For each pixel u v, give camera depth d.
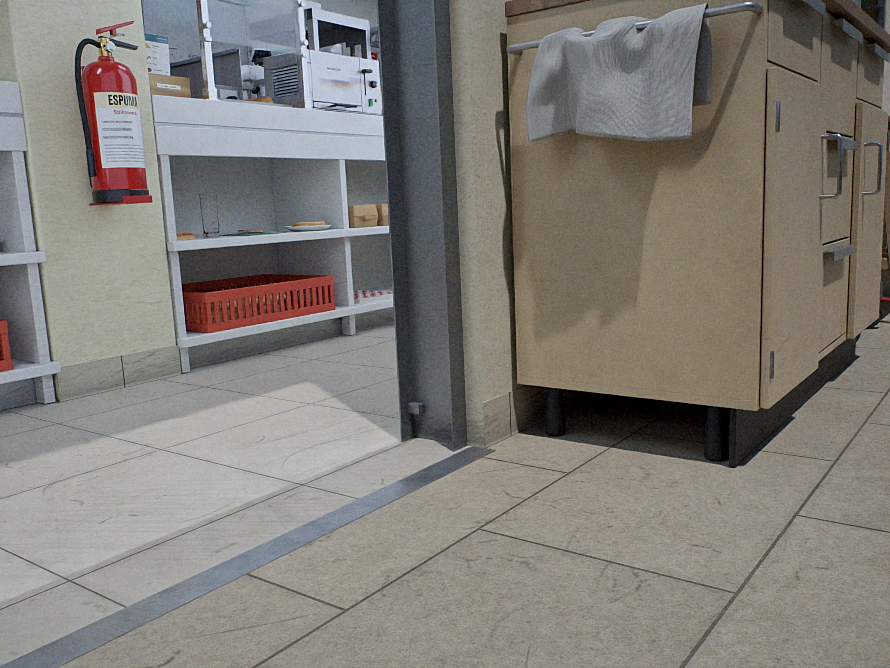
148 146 2.437
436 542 1.209
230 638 0.962
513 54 1.590
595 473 1.481
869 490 1.338
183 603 1.051
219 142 2.644
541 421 1.843
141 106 2.410
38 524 1.353
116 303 2.385
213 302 2.653
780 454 1.540
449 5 1.540
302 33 2.929
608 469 1.499
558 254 1.602
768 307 1.385
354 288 3.798
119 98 2.172
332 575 1.115
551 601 1.016
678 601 1.002
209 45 2.611
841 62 1.781
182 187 3.007
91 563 1.190
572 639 0.926
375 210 3.282
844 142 1.747
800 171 1.485
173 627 0.994
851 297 2.016
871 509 1.259
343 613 1.009
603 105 1.407
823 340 1.816
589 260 1.563
